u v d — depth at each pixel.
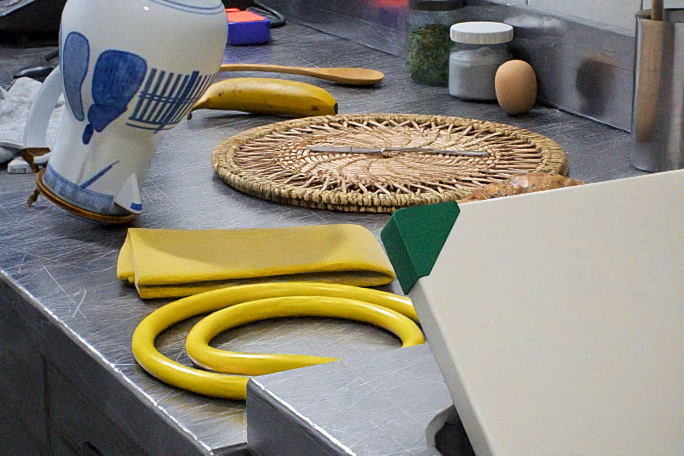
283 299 1.212
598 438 0.933
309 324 1.204
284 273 1.264
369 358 1.013
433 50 1.959
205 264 1.274
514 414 0.923
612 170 1.603
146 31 1.333
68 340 1.194
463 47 1.992
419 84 1.977
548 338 0.957
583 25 1.785
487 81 1.874
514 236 0.987
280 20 2.349
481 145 1.645
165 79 1.351
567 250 0.995
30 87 1.824
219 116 1.824
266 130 1.703
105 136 1.387
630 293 0.993
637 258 1.009
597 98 1.781
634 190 1.036
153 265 1.271
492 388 0.927
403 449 0.888
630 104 1.734
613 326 0.977
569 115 1.822
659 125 1.578
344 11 2.236
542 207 1.005
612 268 0.999
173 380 1.085
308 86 1.797
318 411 0.937
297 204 1.496
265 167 1.600
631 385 0.959
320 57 2.133
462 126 1.735
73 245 1.385
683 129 1.574
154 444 1.071
